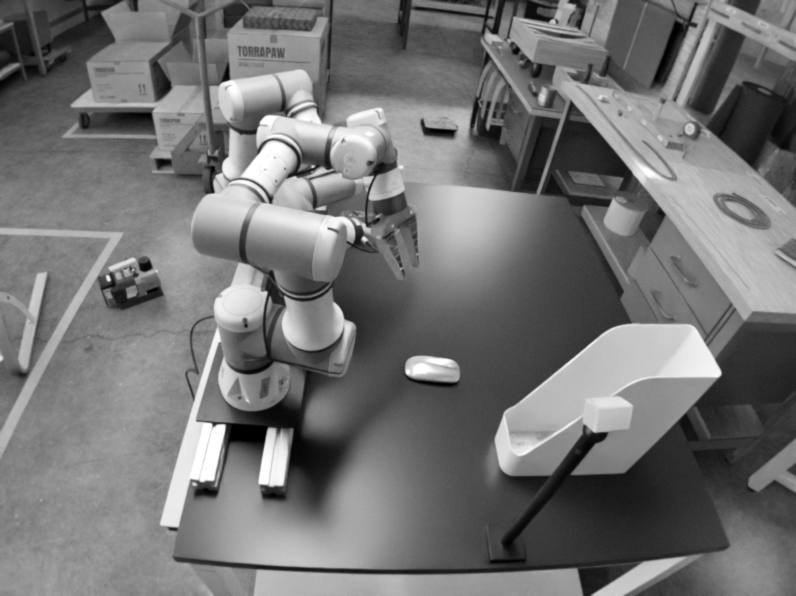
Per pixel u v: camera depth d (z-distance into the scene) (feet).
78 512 4.452
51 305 6.478
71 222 7.948
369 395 3.036
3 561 3.912
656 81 7.960
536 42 8.653
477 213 4.766
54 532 4.246
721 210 4.693
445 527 2.456
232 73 9.955
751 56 33.310
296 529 2.360
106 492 4.670
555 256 4.381
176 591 4.079
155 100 10.360
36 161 9.391
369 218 3.362
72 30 17.369
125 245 7.646
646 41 7.884
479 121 12.197
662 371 2.574
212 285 7.189
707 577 4.618
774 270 3.971
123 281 6.398
